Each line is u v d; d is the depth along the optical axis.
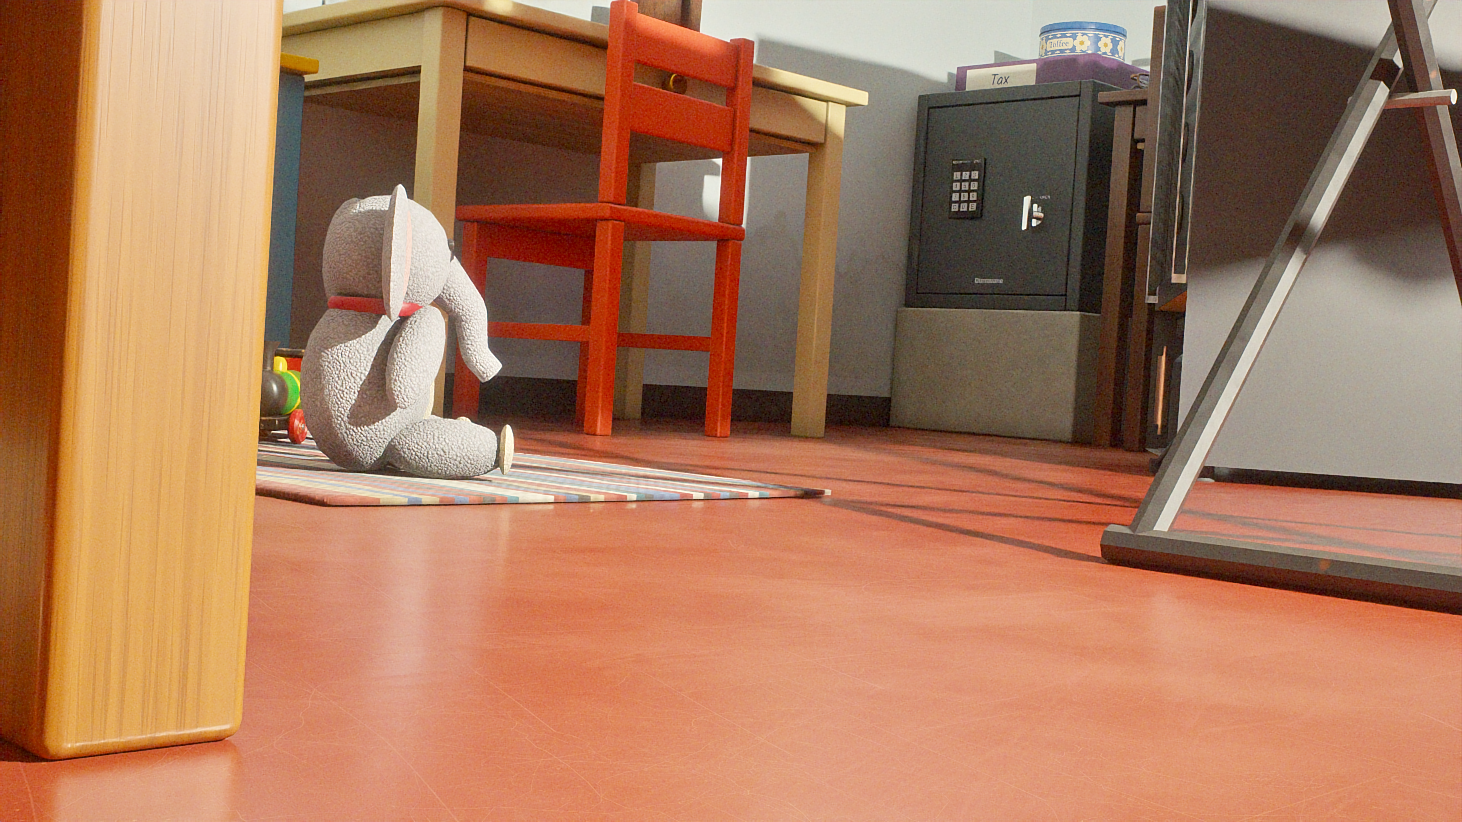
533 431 2.226
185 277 0.378
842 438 2.719
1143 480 1.958
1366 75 1.126
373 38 2.243
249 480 0.393
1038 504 1.419
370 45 2.248
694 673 0.523
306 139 2.572
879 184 3.555
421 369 1.152
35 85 0.372
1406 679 0.602
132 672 0.375
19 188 0.377
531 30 2.245
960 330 3.485
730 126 2.406
